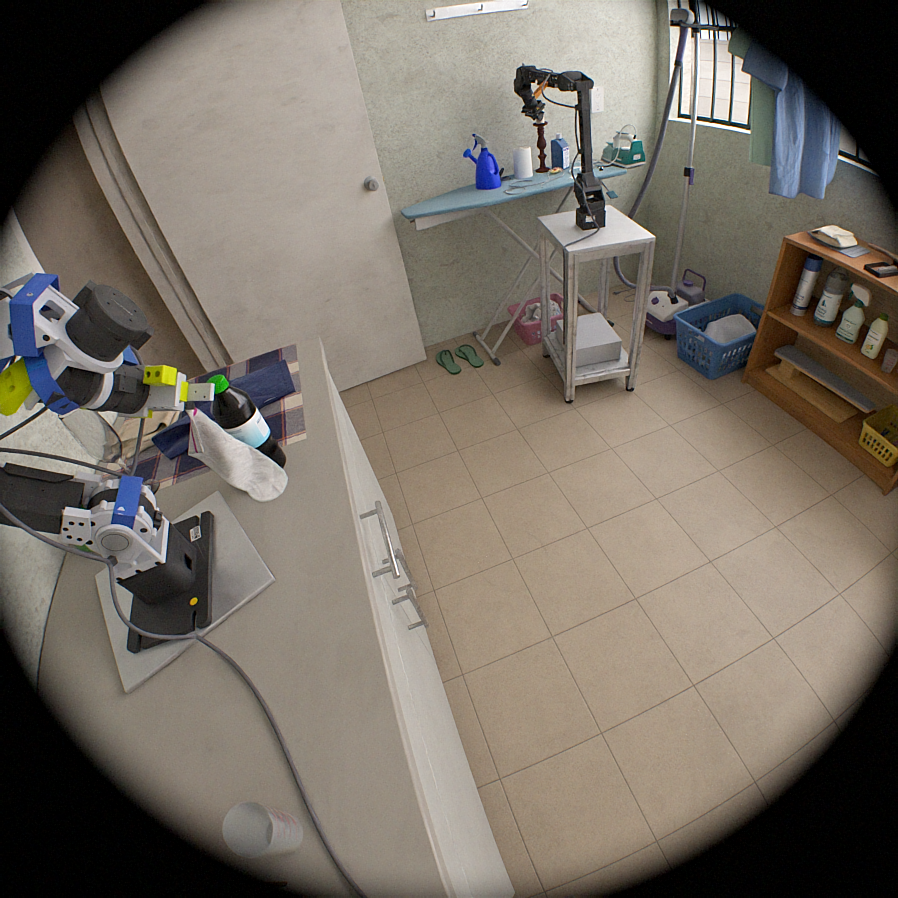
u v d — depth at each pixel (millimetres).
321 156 1720
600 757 1039
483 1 1634
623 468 1727
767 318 1725
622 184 2394
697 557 1398
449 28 1675
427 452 1979
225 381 637
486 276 2499
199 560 617
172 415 918
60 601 615
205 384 486
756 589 1277
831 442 1603
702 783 939
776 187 1347
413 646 872
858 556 1266
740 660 1139
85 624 578
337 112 1640
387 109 1817
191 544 626
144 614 559
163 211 1602
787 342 1882
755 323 2107
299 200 1791
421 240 2249
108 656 535
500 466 1843
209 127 1495
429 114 1883
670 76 1972
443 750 718
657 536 1483
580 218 1674
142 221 1617
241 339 2050
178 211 1626
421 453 1981
